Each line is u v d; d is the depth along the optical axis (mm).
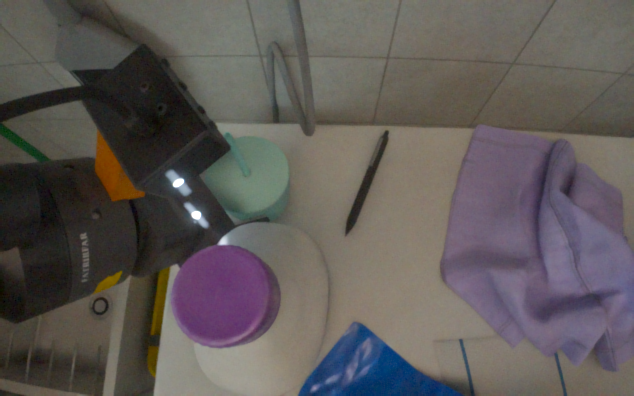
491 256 377
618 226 400
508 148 439
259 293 128
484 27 373
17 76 475
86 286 201
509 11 349
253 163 343
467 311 384
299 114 357
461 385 360
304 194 431
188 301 128
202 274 131
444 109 526
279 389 188
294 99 361
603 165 432
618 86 441
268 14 373
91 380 995
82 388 885
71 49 378
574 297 370
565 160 403
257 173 339
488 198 418
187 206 267
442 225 414
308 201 428
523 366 363
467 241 405
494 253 384
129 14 374
